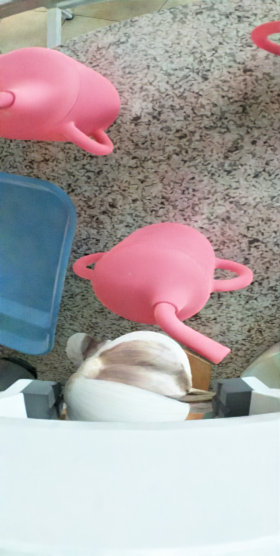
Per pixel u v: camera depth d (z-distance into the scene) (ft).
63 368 1.259
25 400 0.277
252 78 0.513
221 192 0.691
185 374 0.329
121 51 0.532
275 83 0.507
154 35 0.491
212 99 0.566
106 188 0.755
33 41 2.667
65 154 0.724
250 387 0.293
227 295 0.849
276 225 0.702
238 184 0.670
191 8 0.425
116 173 0.725
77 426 0.167
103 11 2.284
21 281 1.004
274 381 0.930
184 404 0.278
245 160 0.633
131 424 0.174
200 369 0.937
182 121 0.613
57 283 0.887
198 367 0.941
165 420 0.247
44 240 0.884
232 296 0.847
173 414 0.254
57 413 0.309
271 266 0.766
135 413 0.236
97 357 0.330
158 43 0.503
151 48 0.515
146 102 0.603
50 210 0.821
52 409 0.294
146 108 0.612
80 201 0.793
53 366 1.271
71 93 0.396
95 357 0.330
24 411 0.274
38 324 1.026
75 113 0.445
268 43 0.371
